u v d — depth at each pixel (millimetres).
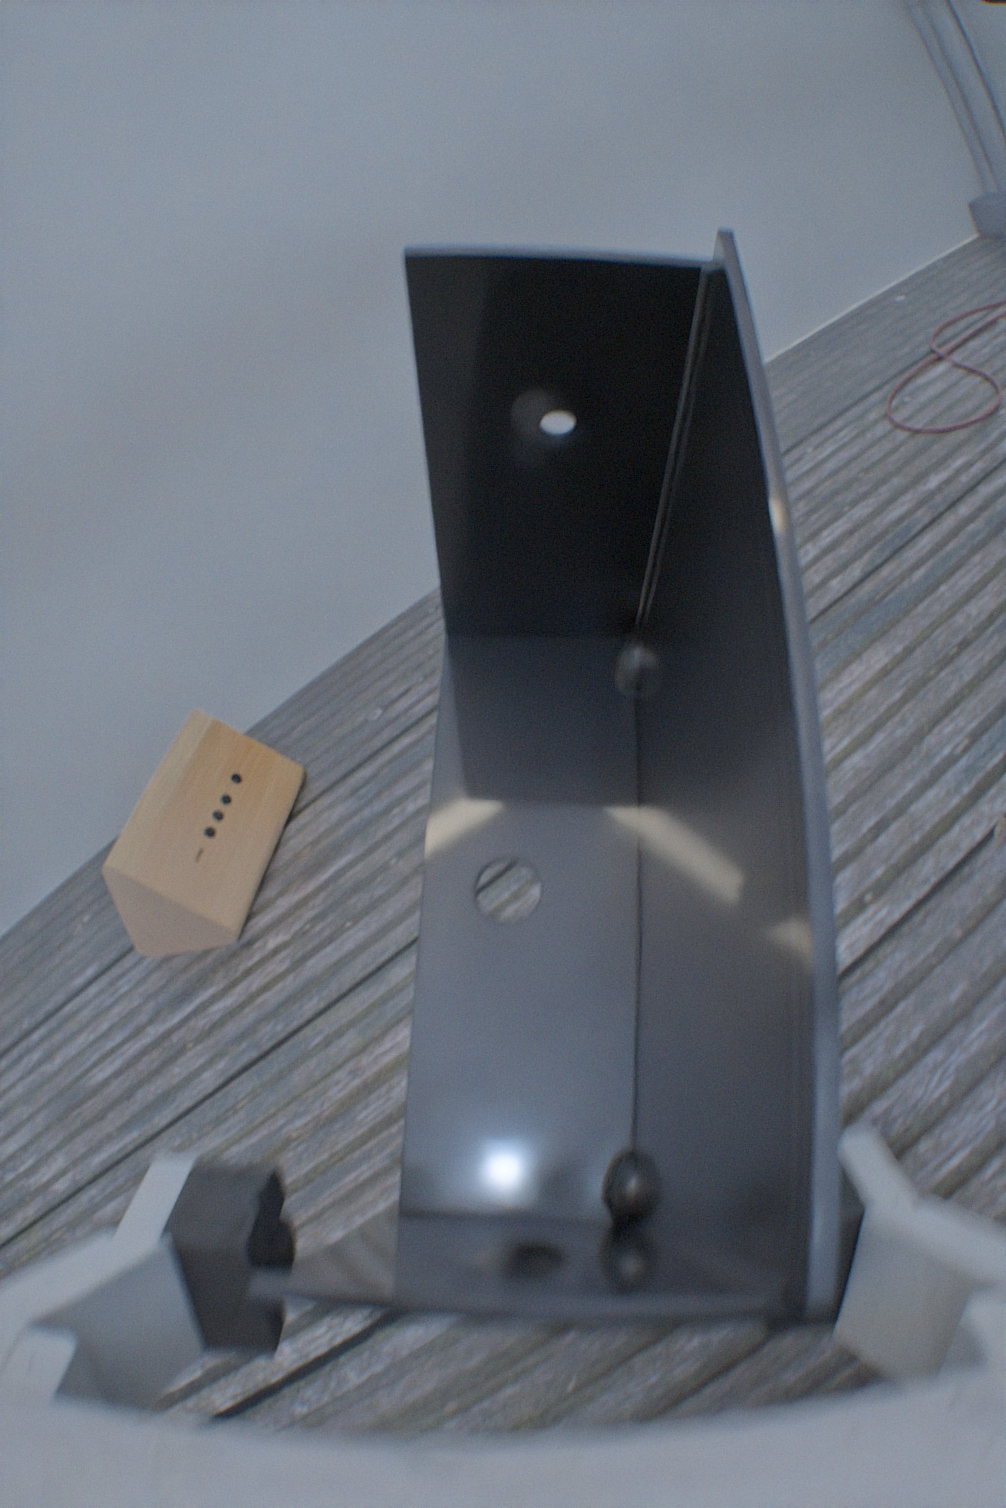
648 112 542
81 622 543
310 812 498
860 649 374
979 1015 235
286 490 566
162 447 522
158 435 517
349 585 609
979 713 314
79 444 499
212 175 459
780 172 599
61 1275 72
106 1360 72
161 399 509
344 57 453
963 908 263
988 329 537
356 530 596
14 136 396
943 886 272
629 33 507
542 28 486
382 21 448
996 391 471
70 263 449
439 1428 217
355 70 460
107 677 564
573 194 552
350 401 558
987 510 396
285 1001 393
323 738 553
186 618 572
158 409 511
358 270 523
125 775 595
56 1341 63
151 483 528
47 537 513
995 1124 209
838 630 390
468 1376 227
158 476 528
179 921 442
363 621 623
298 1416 237
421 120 491
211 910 438
